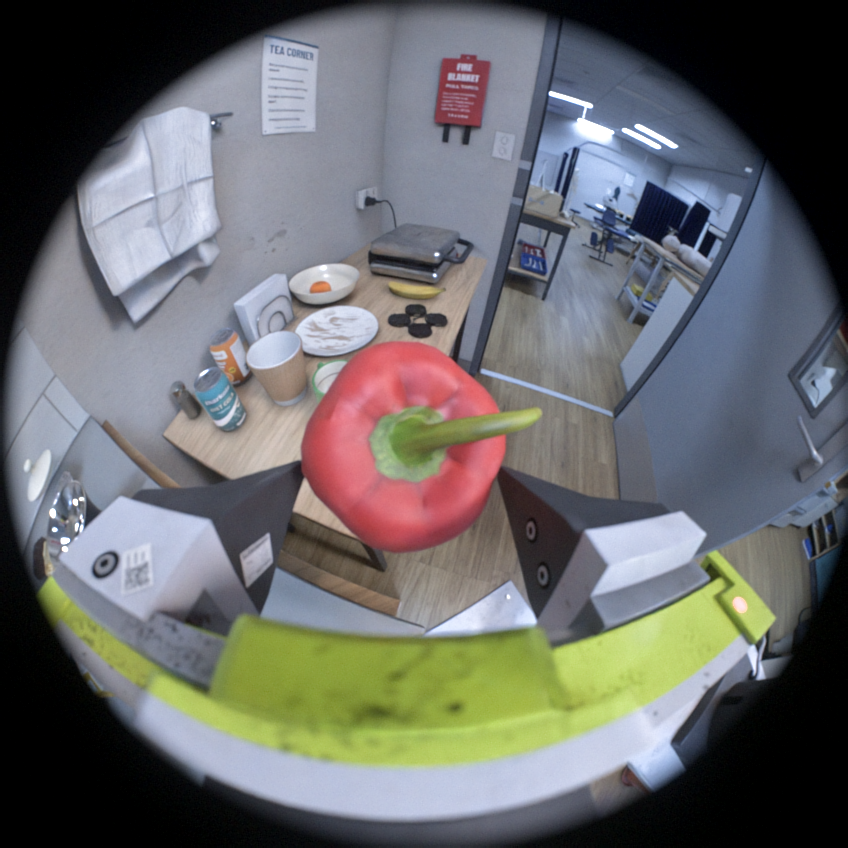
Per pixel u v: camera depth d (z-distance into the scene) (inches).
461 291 31.48
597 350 79.40
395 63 17.47
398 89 21.60
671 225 183.26
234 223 16.51
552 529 2.63
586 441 56.92
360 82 16.92
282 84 9.92
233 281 19.66
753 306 19.25
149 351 13.64
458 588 38.08
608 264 150.58
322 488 3.39
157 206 7.49
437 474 3.93
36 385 4.63
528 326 81.40
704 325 31.07
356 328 24.88
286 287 22.70
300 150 17.99
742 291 21.12
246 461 16.19
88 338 8.07
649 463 42.01
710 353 29.54
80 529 4.41
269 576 2.76
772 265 13.81
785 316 13.44
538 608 2.64
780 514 12.78
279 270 25.01
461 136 27.11
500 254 41.37
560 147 218.20
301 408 19.16
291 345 18.36
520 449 54.09
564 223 68.87
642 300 88.60
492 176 31.35
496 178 31.44
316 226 27.28
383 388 3.66
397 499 3.60
